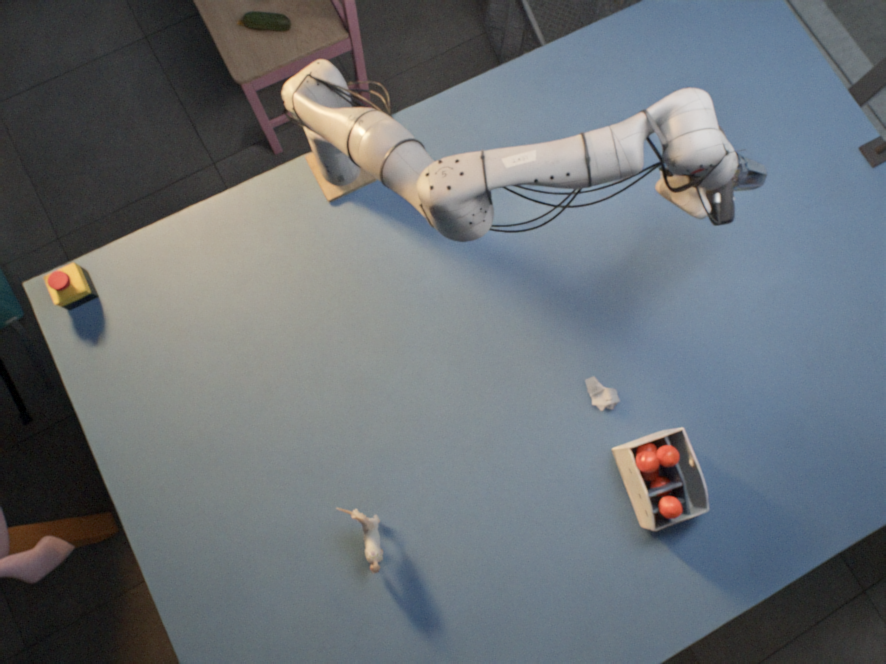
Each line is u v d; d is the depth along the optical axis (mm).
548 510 1270
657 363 1341
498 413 1307
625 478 1277
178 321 1325
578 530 1264
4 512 2010
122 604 1965
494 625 1221
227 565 1227
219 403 1292
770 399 1334
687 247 1399
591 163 793
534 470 1286
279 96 2350
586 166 796
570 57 1490
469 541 1252
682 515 1241
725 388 1335
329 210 1389
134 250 1354
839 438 1321
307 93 1068
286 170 1405
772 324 1369
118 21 2393
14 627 1940
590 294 1369
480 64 2408
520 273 1373
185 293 1338
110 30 2384
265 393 1300
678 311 1367
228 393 1297
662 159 816
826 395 1340
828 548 1273
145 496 1249
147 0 2417
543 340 1343
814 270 1398
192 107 2329
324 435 1286
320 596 1221
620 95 1473
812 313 1377
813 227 1420
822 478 1302
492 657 1209
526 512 1268
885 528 2094
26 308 2150
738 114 1474
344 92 1087
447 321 1345
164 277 1344
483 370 1325
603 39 1504
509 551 1251
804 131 1470
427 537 1251
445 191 820
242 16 1901
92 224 2221
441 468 1280
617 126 794
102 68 2350
